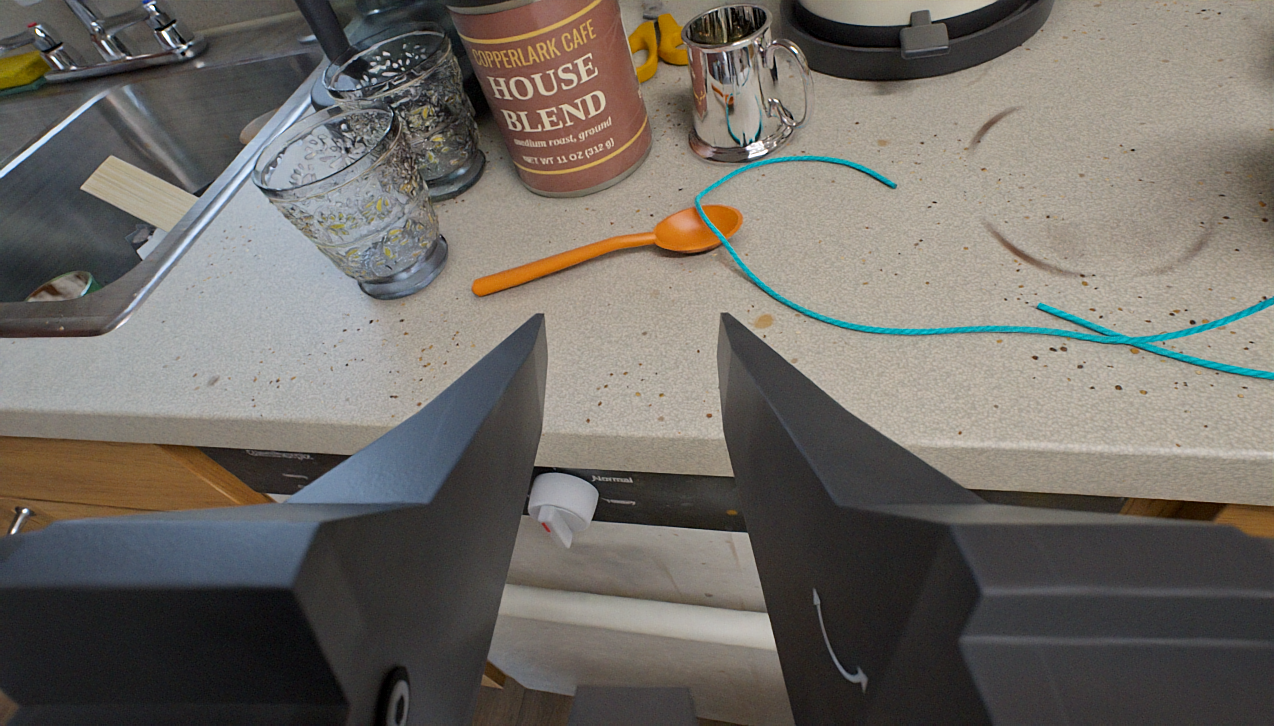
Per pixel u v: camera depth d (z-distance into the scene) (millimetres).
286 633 52
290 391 396
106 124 855
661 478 397
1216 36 393
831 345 320
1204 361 266
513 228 444
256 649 53
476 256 435
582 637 731
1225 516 312
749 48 383
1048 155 365
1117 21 426
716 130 421
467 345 383
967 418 279
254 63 794
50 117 930
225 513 61
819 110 445
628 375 340
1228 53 382
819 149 418
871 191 382
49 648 54
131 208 697
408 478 78
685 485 398
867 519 66
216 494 579
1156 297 293
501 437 98
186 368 436
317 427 380
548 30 366
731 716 903
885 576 63
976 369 293
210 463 562
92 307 511
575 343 363
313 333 426
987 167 371
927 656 56
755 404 100
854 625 71
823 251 361
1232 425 251
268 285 474
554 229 433
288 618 51
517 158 445
